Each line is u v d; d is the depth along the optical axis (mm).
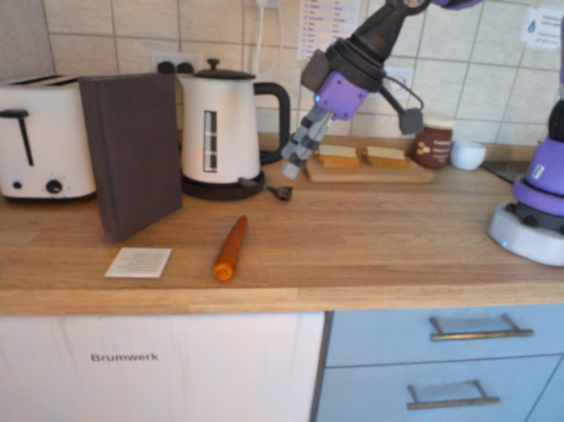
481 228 632
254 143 679
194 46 862
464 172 932
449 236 596
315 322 487
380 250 539
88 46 836
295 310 458
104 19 815
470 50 936
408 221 638
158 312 436
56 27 811
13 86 542
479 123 1030
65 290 408
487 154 1059
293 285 447
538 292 494
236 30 857
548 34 937
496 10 898
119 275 434
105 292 415
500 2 891
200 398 530
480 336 515
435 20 894
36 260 455
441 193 778
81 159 585
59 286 412
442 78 961
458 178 883
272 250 518
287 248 526
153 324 458
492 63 958
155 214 563
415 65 941
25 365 466
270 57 892
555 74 989
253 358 504
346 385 595
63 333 449
